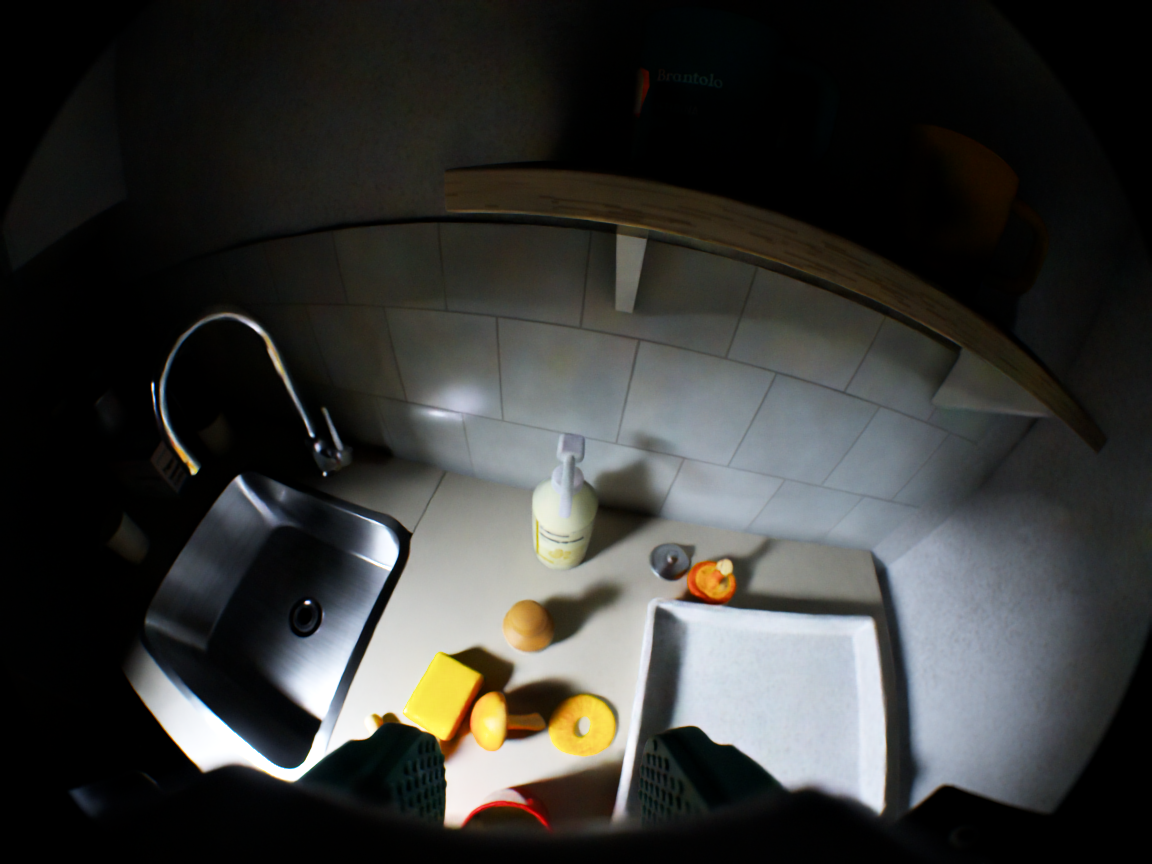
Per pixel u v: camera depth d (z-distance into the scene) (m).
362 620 0.518
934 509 0.397
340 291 0.363
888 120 0.133
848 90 0.131
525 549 0.485
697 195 0.106
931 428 0.305
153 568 0.330
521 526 0.511
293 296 0.378
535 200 0.120
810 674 0.352
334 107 0.206
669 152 0.128
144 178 0.217
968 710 0.206
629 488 0.503
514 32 0.159
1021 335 0.182
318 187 0.272
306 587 0.538
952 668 0.279
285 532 0.610
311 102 0.197
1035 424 0.227
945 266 0.112
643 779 0.060
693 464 0.444
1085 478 0.124
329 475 0.532
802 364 0.312
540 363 0.387
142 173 0.208
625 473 0.483
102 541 0.247
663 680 0.361
